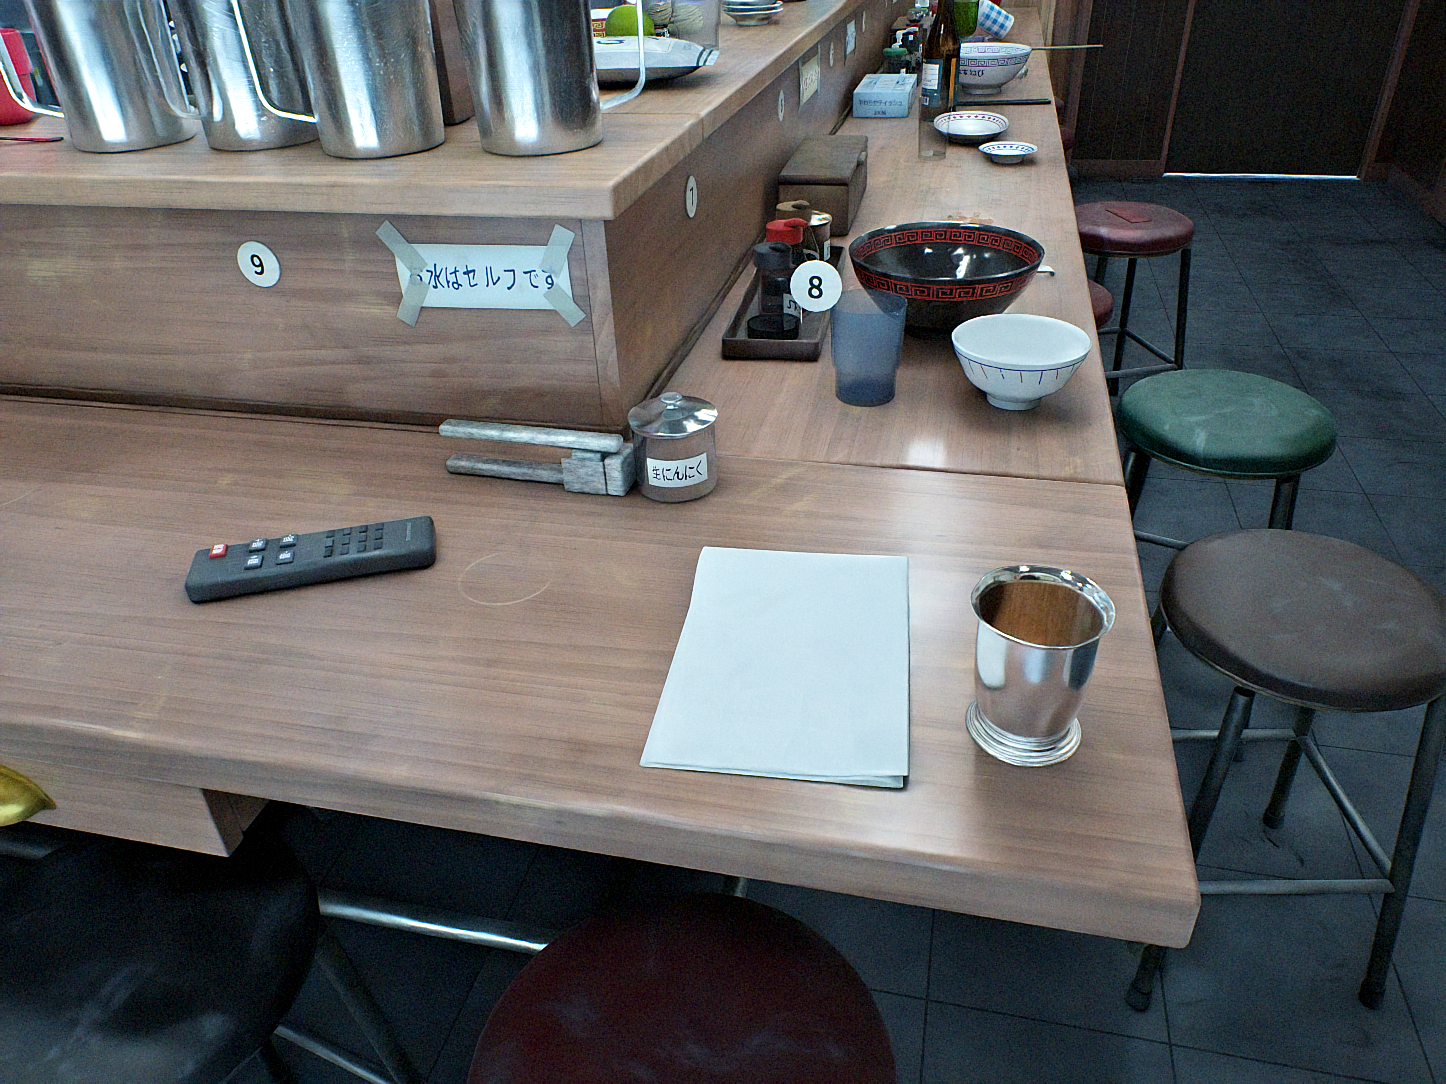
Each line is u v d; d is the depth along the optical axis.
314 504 0.864
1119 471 0.862
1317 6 4.428
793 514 0.822
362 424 0.993
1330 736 1.734
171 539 0.825
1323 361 3.026
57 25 0.929
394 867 1.573
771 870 0.560
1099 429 0.926
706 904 0.839
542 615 0.720
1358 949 1.394
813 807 0.561
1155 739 0.595
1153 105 4.711
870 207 1.578
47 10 0.923
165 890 0.868
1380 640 1.086
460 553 0.791
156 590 0.764
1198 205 4.454
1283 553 1.228
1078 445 0.902
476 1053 0.752
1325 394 2.839
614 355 0.905
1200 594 1.170
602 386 0.924
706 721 0.619
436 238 0.884
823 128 1.919
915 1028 1.322
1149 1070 1.265
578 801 0.572
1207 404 1.572
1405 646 1.077
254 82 0.942
